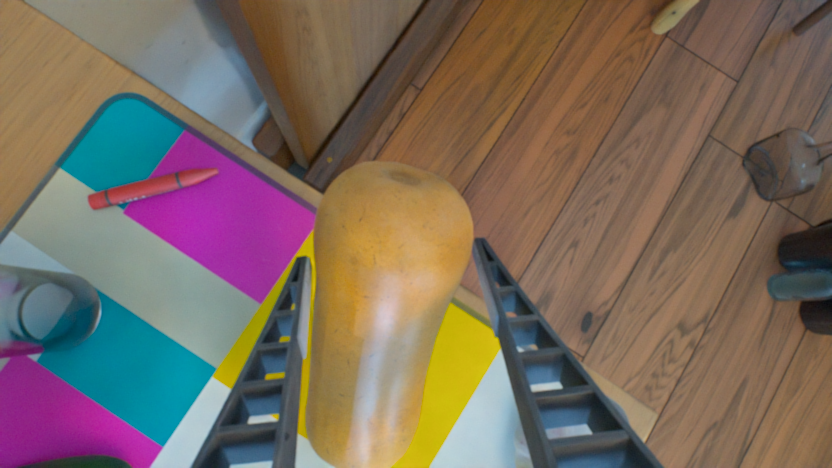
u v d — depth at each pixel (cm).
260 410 15.6
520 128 113.3
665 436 106.4
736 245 113.2
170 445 34.1
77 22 48.0
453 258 17.8
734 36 120.2
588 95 115.5
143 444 34.0
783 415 108.7
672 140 115.5
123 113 36.9
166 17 58.6
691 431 106.9
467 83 113.9
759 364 109.9
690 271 111.6
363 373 19.3
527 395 14.1
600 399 13.8
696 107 117.0
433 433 35.4
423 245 17.0
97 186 36.0
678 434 106.6
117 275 35.3
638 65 117.4
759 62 119.8
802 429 108.6
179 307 35.3
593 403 14.3
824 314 105.4
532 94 114.6
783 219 114.8
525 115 113.8
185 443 34.2
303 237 36.6
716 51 119.4
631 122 115.4
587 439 12.9
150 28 57.3
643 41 118.3
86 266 35.2
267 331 16.8
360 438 20.5
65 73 37.3
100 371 34.4
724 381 108.8
